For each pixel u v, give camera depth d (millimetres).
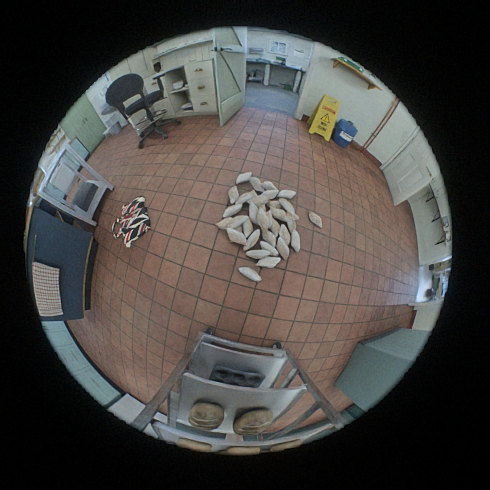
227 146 988
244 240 701
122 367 484
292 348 624
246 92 1515
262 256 692
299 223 818
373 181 984
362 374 275
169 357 593
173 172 920
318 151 1017
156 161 967
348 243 788
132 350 571
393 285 678
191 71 473
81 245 543
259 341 645
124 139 1189
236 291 721
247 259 764
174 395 136
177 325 662
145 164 967
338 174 949
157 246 778
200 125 1104
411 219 907
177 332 650
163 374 538
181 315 680
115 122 1147
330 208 852
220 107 826
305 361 587
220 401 212
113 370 431
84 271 581
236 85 764
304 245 784
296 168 934
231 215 811
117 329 607
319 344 618
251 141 1009
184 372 251
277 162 944
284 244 726
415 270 679
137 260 753
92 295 654
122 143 1157
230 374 406
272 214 776
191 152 976
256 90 1594
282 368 427
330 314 672
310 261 760
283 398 210
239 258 765
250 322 677
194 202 849
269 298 711
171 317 673
